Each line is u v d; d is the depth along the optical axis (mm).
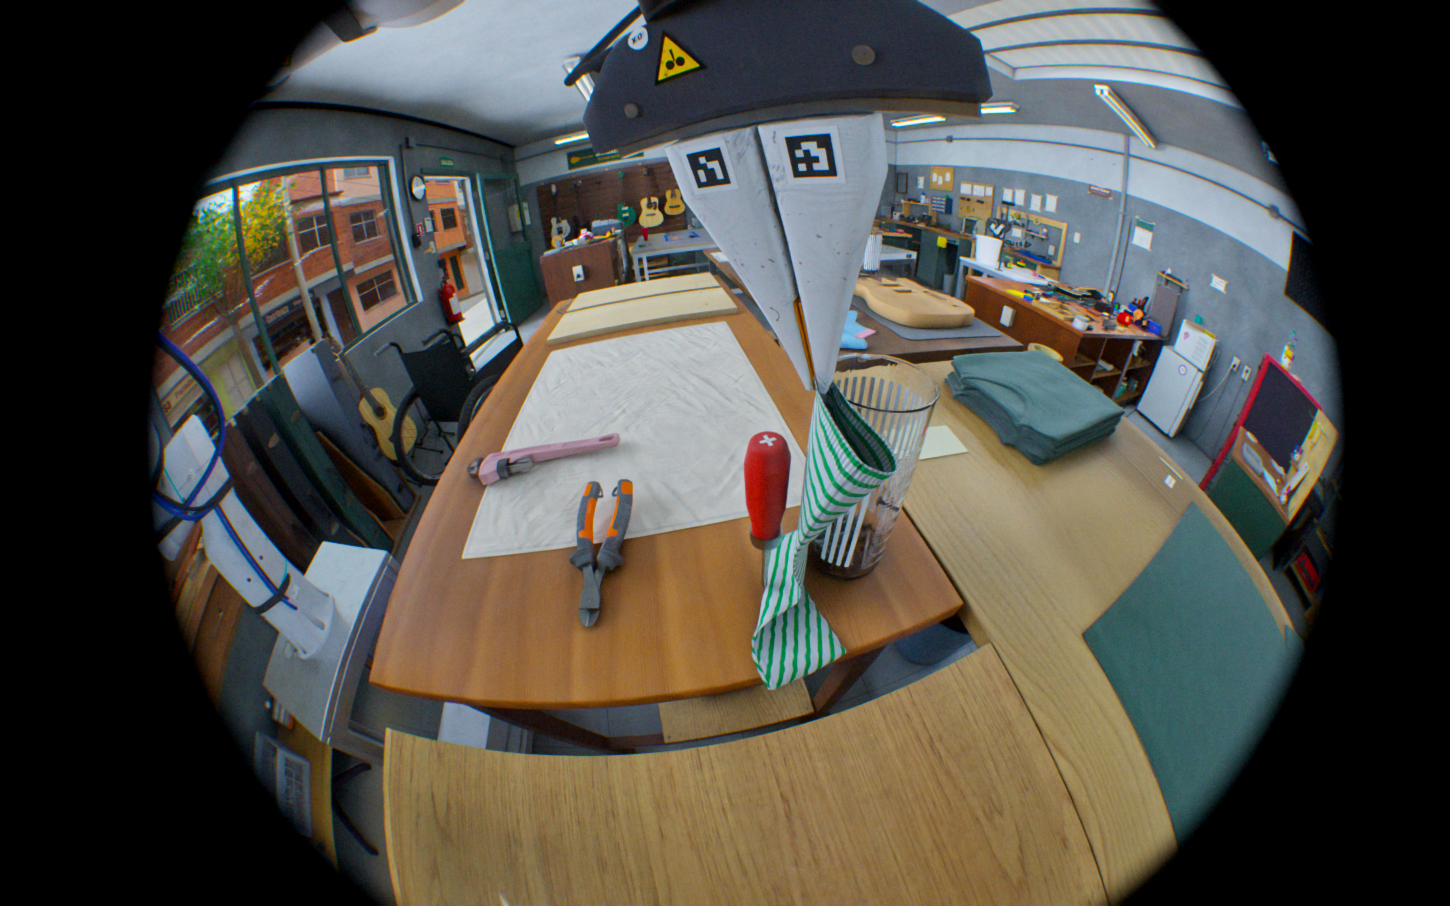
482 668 256
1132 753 111
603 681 266
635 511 434
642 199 4766
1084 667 213
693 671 279
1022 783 147
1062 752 154
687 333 900
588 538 376
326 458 881
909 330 889
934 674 256
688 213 5103
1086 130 1661
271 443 542
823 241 106
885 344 816
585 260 2460
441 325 2467
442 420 1487
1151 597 235
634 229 5021
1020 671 235
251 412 434
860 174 80
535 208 4359
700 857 142
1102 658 209
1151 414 1844
